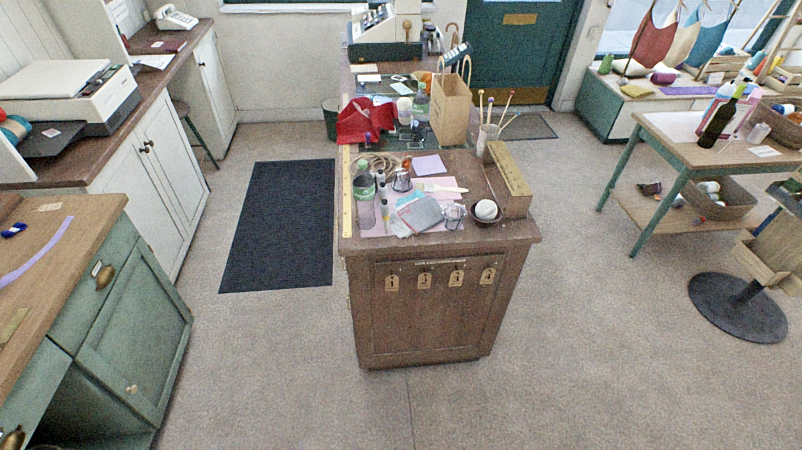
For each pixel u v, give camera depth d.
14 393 0.933
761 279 1.831
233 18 2.933
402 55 2.242
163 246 2.001
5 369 0.904
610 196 2.853
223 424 1.659
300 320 2.038
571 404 1.751
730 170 1.975
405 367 1.862
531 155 3.229
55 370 1.057
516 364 1.885
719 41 2.900
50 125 1.571
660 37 2.935
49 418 1.353
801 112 1.982
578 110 3.722
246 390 1.766
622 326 2.052
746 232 1.965
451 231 1.243
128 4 2.527
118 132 1.674
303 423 1.669
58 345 1.079
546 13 3.284
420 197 1.315
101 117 1.580
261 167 3.018
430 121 1.730
